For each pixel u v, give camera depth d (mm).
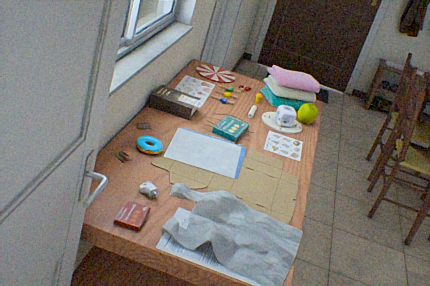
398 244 3492
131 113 2314
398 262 3316
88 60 1183
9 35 812
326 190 3859
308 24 5632
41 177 1119
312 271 3020
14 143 956
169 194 1906
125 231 1671
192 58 3190
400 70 5359
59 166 1192
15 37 832
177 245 1678
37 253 1244
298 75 2895
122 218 1696
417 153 3663
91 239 1724
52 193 1206
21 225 1087
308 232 3342
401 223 3733
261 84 3099
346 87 5790
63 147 1213
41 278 1340
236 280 1610
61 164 1201
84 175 1392
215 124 2484
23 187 1064
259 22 5742
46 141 1101
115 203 1780
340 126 4964
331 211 3628
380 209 3826
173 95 2493
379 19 5445
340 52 5665
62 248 1434
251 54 5884
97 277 1958
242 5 4460
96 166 1938
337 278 3023
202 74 2968
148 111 2425
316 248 3218
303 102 2896
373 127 5158
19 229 1083
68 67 1084
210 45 4447
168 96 2469
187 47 2947
